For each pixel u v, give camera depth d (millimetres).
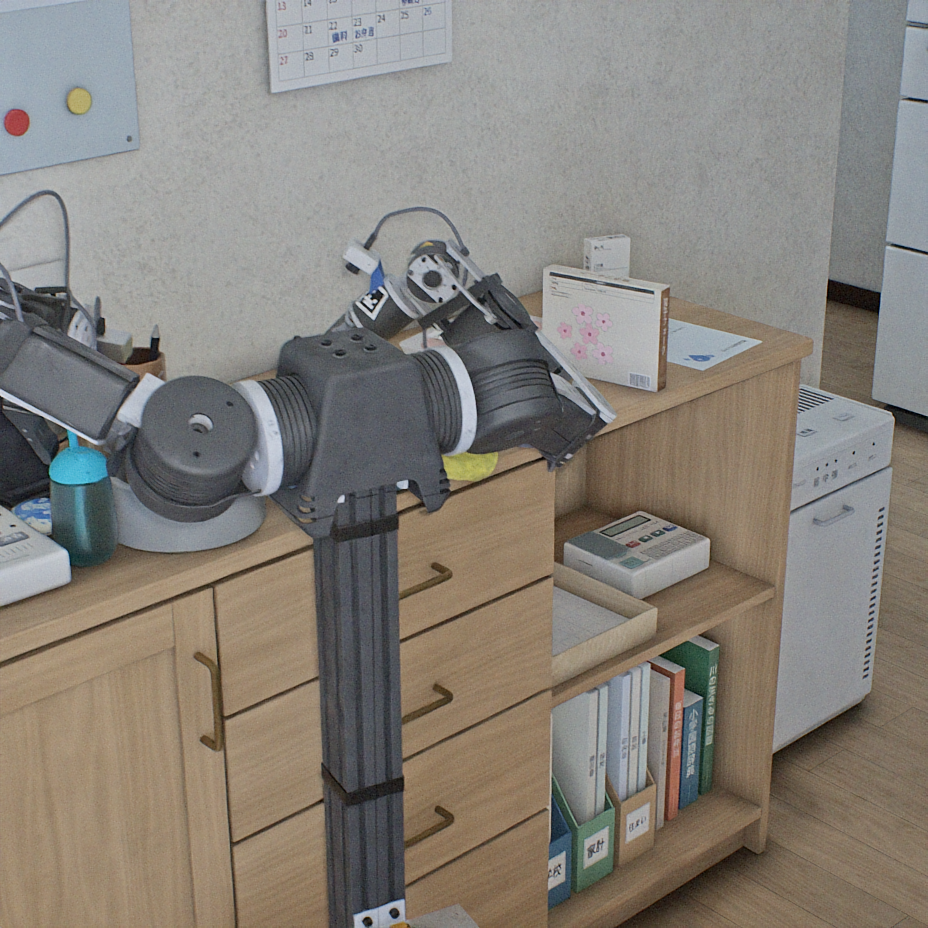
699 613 2689
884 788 3145
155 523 1947
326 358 1573
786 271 3268
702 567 2812
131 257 2287
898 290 4569
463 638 2262
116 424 1521
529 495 2269
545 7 2659
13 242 2165
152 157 2265
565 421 1777
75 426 1527
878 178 5439
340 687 1696
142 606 1891
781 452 2689
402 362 1568
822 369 5104
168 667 1949
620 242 2712
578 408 1791
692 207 3030
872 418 3147
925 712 3379
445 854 2363
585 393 1860
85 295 2256
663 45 2862
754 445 2726
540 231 2792
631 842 2784
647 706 2730
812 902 2849
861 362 5156
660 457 2883
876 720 3354
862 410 3183
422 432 1600
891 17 5252
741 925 2796
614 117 2832
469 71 2592
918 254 4497
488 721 2347
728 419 2751
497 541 2253
